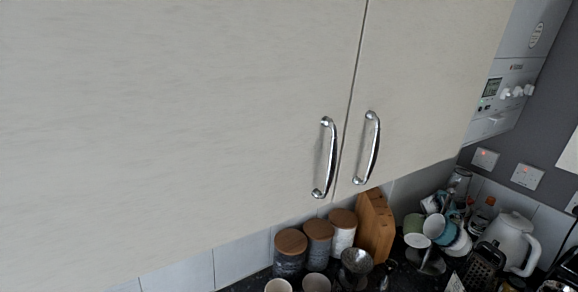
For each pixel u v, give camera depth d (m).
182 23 0.285
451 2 0.517
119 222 0.333
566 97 0.988
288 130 0.422
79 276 0.332
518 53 0.827
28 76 0.236
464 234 0.931
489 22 0.623
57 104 0.255
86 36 0.247
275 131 0.409
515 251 1.022
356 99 0.479
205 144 0.354
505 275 1.060
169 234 0.379
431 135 0.687
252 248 0.957
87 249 0.324
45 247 0.298
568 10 0.944
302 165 0.471
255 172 0.419
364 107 0.500
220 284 0.940
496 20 0.637
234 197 0.416
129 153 0.307
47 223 0.290
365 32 0.429
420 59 0.535
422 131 0.654
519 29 0.766
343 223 1.049
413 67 0.533
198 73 0.314
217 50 0.315
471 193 1.312
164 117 0.312
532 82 0.992
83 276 0.335
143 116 0.300
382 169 0.622
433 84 0.597
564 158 0.791
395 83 0.522
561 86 0.993
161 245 0.379
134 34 0.266
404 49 0.497
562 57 0.978
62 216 0.295
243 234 0.459
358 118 0.503
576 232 1.026
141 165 0.320
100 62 0.260
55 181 0.279
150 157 0.322
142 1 0.259
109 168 0.302
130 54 0.270
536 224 1.123
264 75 0.361
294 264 0.926
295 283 0.975
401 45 0.488
